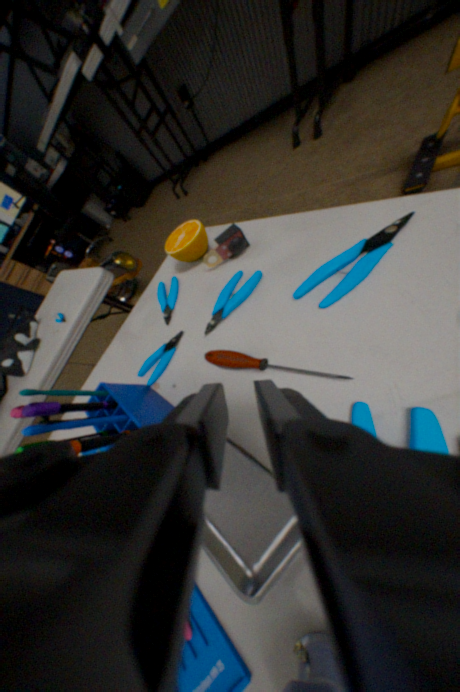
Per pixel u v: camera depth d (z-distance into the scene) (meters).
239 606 0.145
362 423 0.132
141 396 0.233
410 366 0.133
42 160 2.510
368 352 0.148
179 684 0.150
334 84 0.962
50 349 0.635
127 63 1.225
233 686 0.132
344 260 0.171
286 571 0.125
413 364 0.132
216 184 1.521
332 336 0.166
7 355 0.673
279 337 0.193
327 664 0.103
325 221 0.204
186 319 0.285
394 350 0.140
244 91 1.272
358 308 0.162
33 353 0.728
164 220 1.870
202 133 1.579
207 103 1.396
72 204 2.995
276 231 0.239
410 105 0.814
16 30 1.327
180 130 1.512
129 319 0.386
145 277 1.724
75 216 2.305
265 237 0.246
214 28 1.064
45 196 2.266
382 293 0.155
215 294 0.266
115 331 1.732
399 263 0.155
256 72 1.176
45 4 0.919
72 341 0.616
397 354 0.138
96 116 1.741
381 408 0.134
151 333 0.326
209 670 0.142
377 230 0.172
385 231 0.161
